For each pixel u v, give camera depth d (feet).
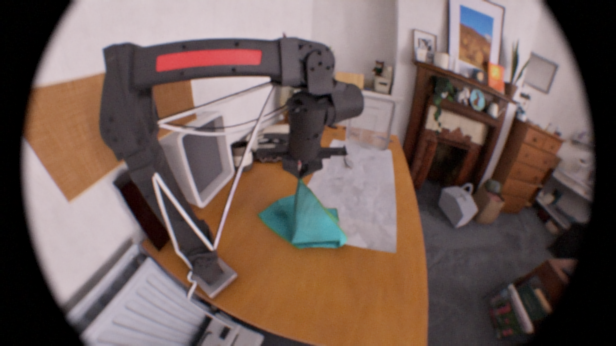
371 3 4.097
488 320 1.646
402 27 3.725
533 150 2.936
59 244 0.442
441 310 2.280
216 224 1.623
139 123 0.453
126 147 0.431
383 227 1.674
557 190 3.046
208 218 1.674
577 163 2.377
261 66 0.626
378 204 1.961
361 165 2.658
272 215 1.789
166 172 0.671
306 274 1.265
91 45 0.506
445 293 2.611
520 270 2.260
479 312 1.882
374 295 1.078
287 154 1.138
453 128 4.597
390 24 4.320
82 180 0.464
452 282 2.798
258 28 2.636
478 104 3.755
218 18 1.713
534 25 1.713
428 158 5.341
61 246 0.453
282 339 2.176
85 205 0.681
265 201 1.963
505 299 1.501
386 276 1.213
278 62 0.649
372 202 1.991
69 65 0.418
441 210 5.022
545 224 3.231
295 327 0.878
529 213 3.987
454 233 4.113
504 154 4.039
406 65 4.293
